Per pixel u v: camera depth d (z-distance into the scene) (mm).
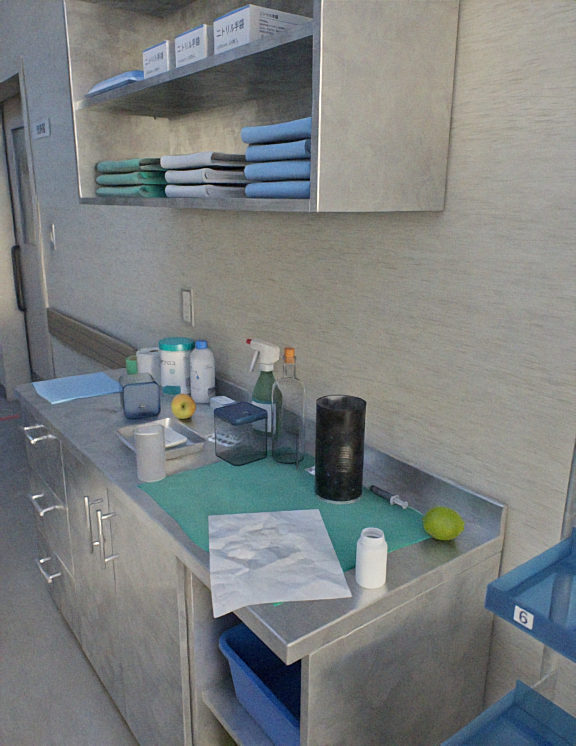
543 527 1068
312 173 947
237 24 1096
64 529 1825
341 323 1408
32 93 2934
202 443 1463
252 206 1090
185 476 1350
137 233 2228
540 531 1074
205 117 1710
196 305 1956
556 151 943
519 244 1018
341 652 918
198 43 1208
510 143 1001
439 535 1083
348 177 973
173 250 2022
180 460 1436
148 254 2182
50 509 1890
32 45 2821
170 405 1815
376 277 1295
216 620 1237
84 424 1659
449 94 1065
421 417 1256
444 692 1131
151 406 1713
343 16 899
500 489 1128
